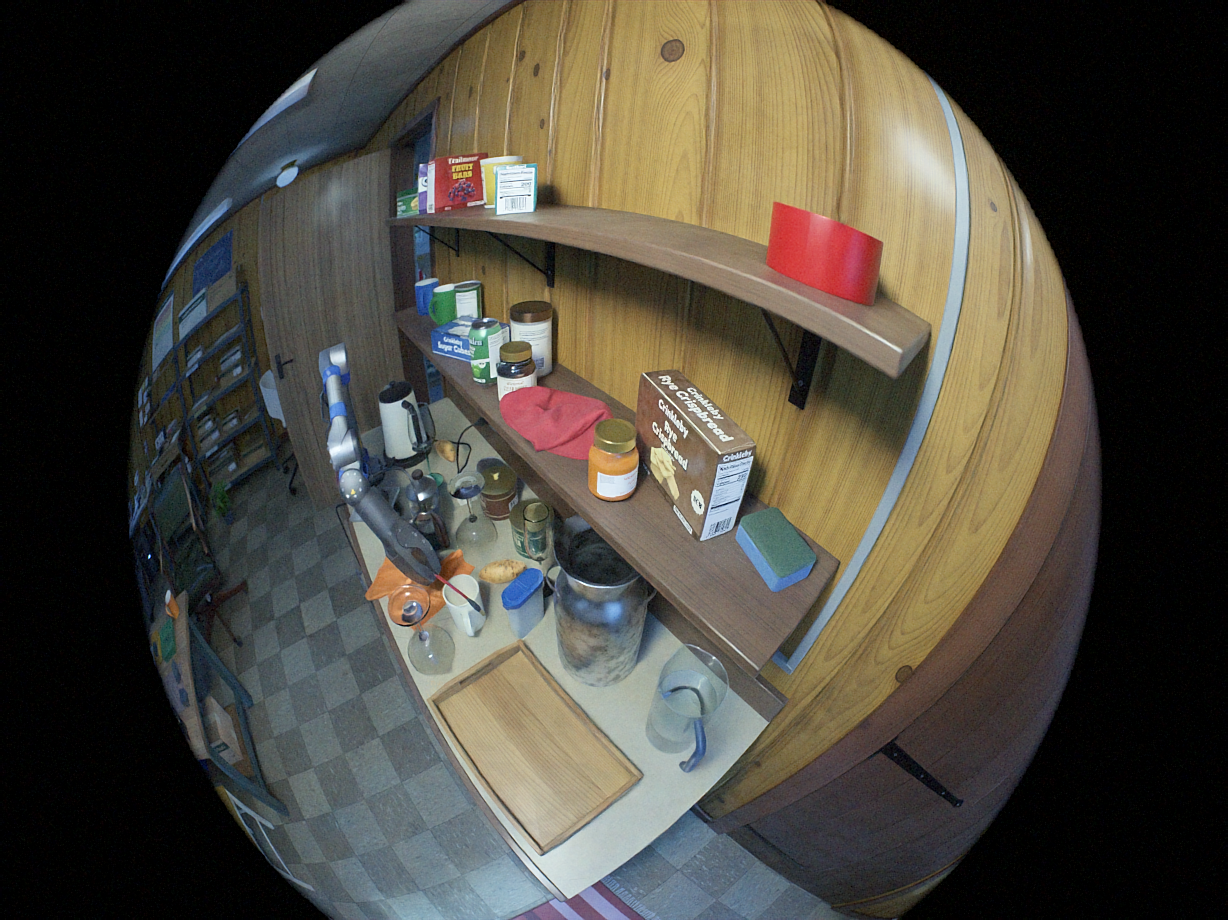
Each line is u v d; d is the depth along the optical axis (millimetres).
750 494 591
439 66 791
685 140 429
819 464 488
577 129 555
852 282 243
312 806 916
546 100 567
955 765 351
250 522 2070
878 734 488
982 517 306
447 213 671
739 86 322
